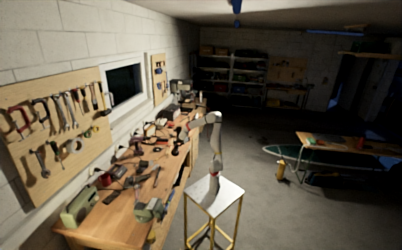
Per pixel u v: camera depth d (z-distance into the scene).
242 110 6.155
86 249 1.679
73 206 1.288
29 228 1.095
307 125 5.272
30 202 1.134
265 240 2.173
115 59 1.948
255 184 3.029
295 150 3.983
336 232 2.287
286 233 2.262
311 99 6.247
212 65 6.236
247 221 2.400
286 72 6.004
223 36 5.866
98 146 1.681
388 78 5.151
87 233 1.264
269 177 3.198
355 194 2.891
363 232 2.291
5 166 0.980
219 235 2.211
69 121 1.340
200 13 2.661
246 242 2.144
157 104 2.966
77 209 1.274
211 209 1.508
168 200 2.332
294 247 2.105
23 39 1.006
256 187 2.968
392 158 3.828
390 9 1.534
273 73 6.075
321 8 1.761
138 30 2.228
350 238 2.215
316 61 5.760
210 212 1.481
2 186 0.972
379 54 2.759
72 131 1.375
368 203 2.728
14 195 1.037
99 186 1.669
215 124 1.573
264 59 5.483
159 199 1.407
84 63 1.467
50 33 1.159
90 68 1.490
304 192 2.902
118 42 1.871
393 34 3.928
